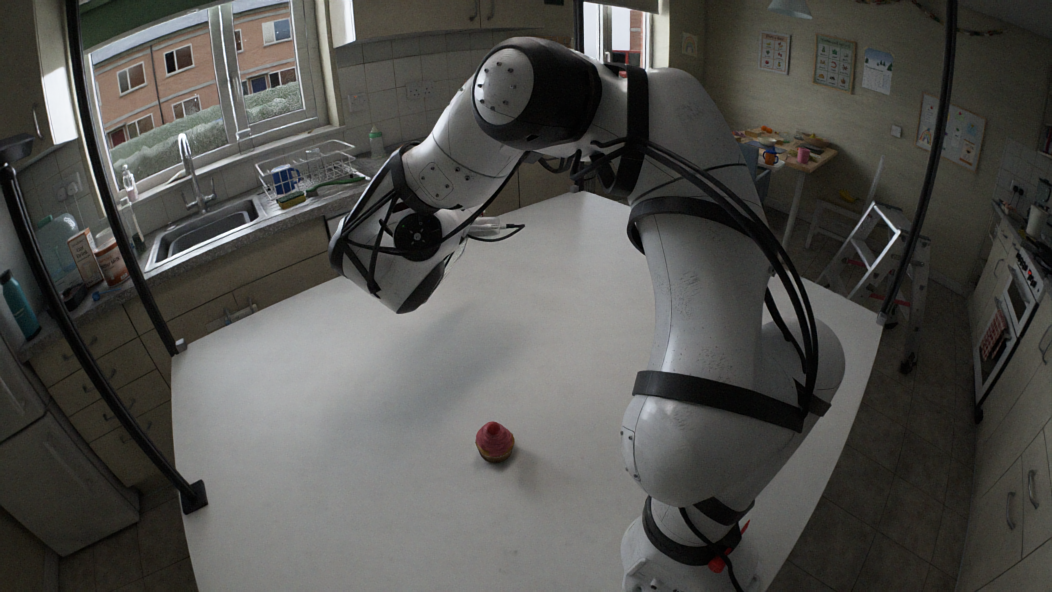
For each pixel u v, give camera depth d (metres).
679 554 0.398
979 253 1.930
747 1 2.762
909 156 2.250
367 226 0.582
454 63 1.958
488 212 1.820
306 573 0.478
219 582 0.431
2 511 0.522
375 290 0.607
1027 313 0.888
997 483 0.713
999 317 1.137
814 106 2.785
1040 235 1.179
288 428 0.720
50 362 0.732
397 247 0.561
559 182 2.027
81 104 0.483
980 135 1.611
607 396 0.784
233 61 1.374
